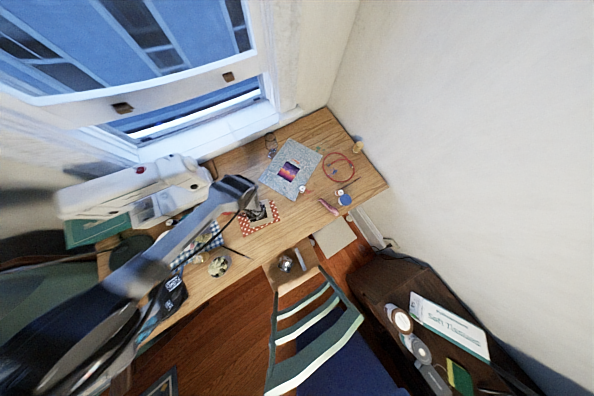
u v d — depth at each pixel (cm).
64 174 64.3
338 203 82.5
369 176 87.8
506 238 58.2
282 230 77.5
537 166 45.6
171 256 25.8
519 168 47.7
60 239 96.4
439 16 47.3
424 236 86.2
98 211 56.4
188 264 72.2
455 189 61.8
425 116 58.4
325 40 66.6
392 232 109.4
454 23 45.7
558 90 39.5
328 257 138.5
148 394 116.2
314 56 69.9
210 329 124.6
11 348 18.8
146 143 80.2
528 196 49.3
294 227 78.1
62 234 93.3
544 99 40.8
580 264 50.5
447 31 47.0
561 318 60.9
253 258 73.3
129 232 76.5
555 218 48.4
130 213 71.9
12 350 18.8
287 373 51.1
